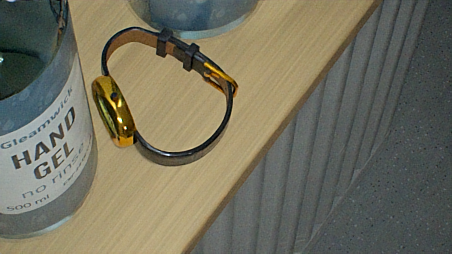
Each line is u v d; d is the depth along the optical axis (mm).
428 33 1492
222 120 555
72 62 436
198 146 535
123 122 531
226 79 548
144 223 537
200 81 562
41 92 419
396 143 1439
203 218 539
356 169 1236
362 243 1394
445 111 1454
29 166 459
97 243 533
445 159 1432
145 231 536
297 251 1203
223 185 544
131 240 534
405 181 1422
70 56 431
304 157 923
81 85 462
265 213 941
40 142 448
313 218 1146
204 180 545
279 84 562
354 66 905
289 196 987
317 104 849
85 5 575
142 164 547
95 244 533
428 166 1429
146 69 564
